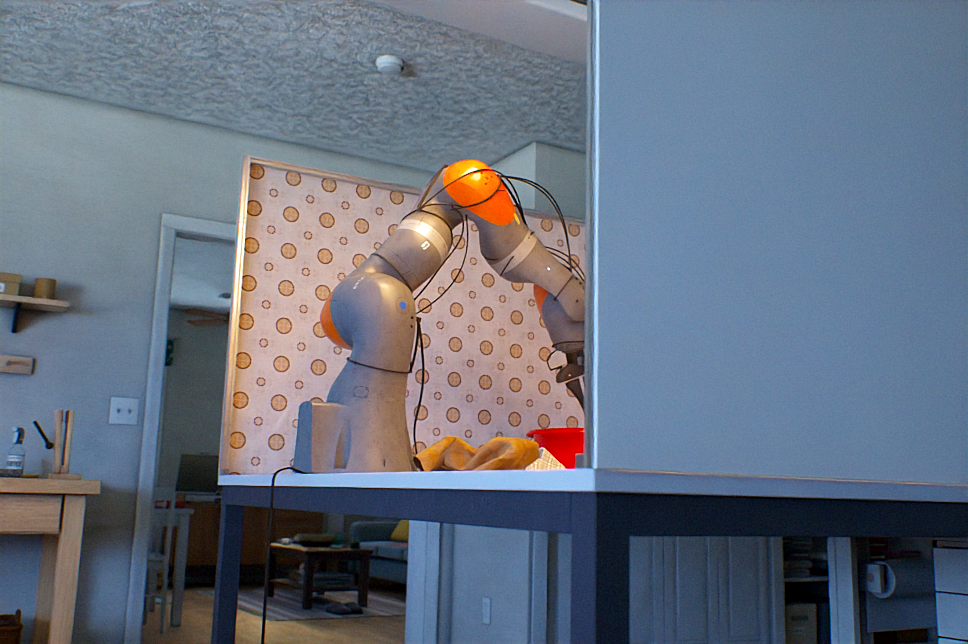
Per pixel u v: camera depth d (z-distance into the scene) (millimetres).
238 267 2684
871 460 1300
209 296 8576
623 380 1118
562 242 3251
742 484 1191
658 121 1202
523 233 2372
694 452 1154
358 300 2042
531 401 3101
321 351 2782
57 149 4168
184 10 3436
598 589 1079
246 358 2673
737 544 4932
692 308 1185
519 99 4132
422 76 3929
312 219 2827
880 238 1375
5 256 4004
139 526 4104
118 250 4238
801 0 1367
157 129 4400
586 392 1115
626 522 1110
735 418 1193
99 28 3589
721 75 1267
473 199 2277
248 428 2648
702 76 1250
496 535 4514
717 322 1201
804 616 5149
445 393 2956
